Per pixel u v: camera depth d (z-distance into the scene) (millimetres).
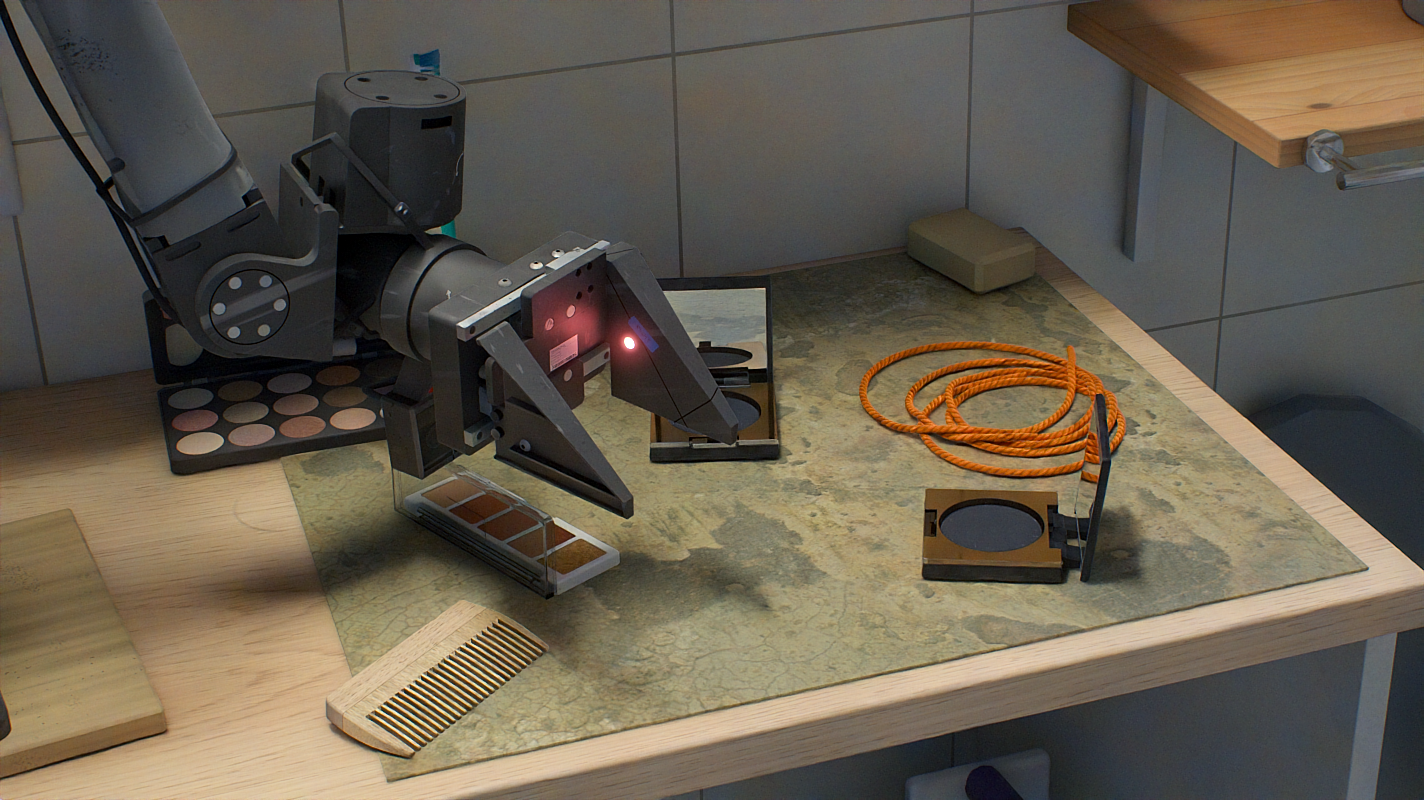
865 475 1216
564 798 1001
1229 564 1126
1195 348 1614
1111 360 1329
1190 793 1368
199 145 998
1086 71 1485
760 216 1455
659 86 1393
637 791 1012
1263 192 1573
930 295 1416
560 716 1027
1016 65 1466
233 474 1241
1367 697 1162
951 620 1088
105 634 1078
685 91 1400
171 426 1274
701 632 1085
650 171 1417
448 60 1343
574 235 1068
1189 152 1538
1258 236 1588
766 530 1168
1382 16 1413
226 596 1130
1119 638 1074
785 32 1404
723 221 1448
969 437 1235
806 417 1276
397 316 1056
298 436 1259
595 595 1117
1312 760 1218
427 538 1170
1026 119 1486
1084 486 1142
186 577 1147
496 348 989
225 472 1243
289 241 1074
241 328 1031
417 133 1037
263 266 1023
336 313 1093
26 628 1085
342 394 1302
